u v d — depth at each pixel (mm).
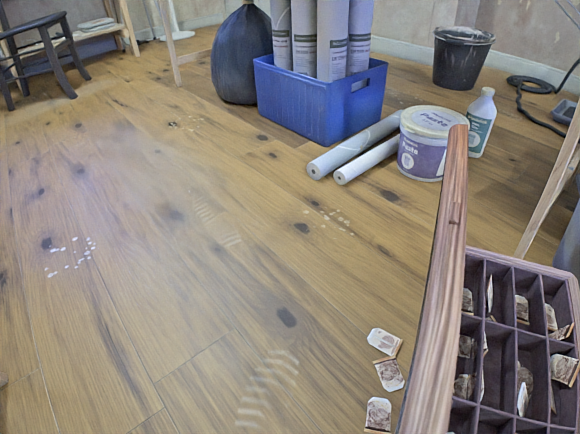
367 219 867
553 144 1120
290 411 523
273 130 1293
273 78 1204
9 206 1016
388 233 823
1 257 831
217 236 850
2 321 672
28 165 1223
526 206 868
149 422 515
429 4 1675
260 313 669
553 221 815
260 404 534
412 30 1834
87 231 895
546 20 1460
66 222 931
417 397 189
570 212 837
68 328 658
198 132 1319
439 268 263
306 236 831
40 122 1566
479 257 567
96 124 1467
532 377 439
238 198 969
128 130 1384
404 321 635
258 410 526
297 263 765
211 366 589
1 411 514
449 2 1586
